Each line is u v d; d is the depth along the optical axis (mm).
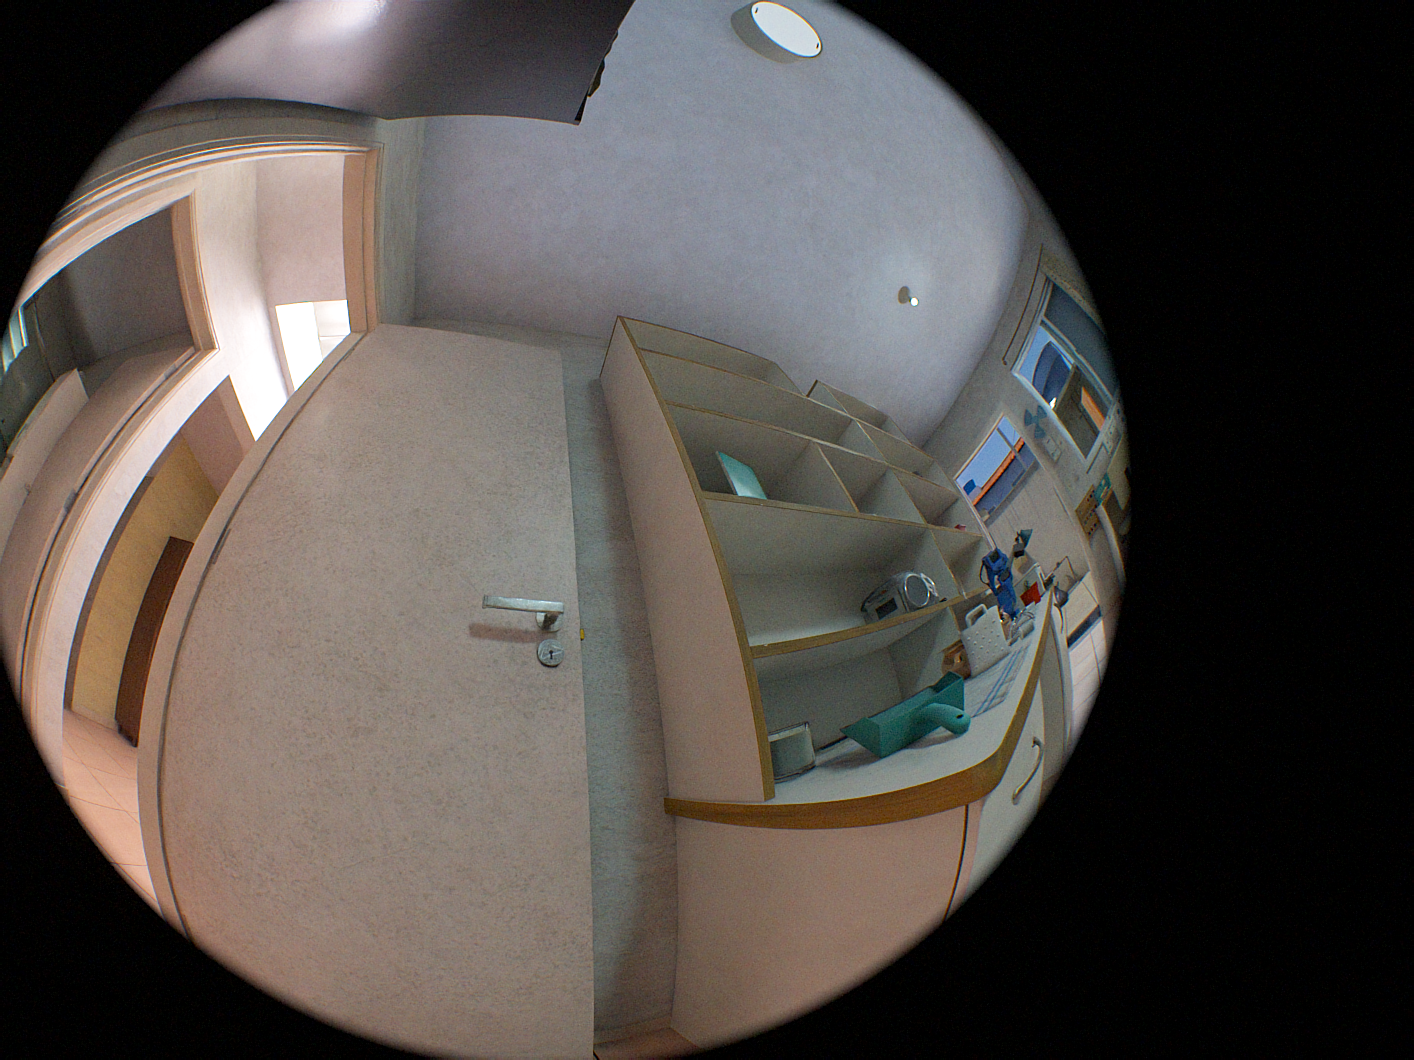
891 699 626
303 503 592
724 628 471
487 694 483
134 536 1355
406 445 764
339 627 477
